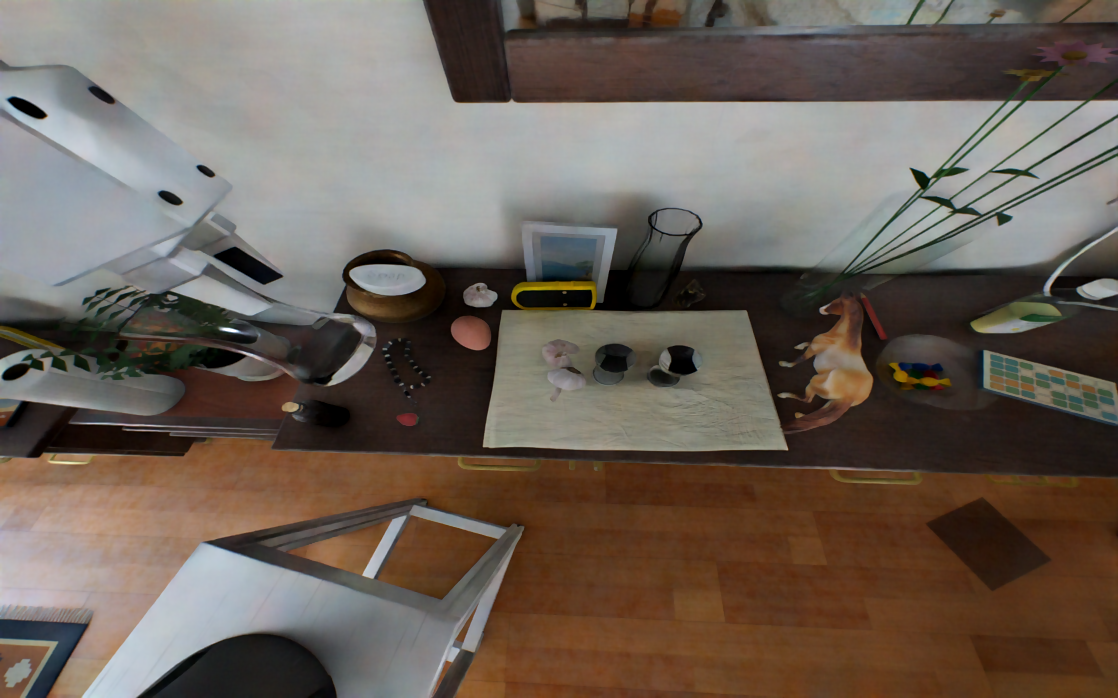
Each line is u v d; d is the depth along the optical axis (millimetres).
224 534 1155
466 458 1262
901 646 978
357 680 405
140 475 1256
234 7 307
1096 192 471
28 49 345
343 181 495
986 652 968
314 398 538
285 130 421
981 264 635
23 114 93
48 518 1190
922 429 495
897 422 501
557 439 495
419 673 407
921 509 1150
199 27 323
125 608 1059
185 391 810
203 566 465
